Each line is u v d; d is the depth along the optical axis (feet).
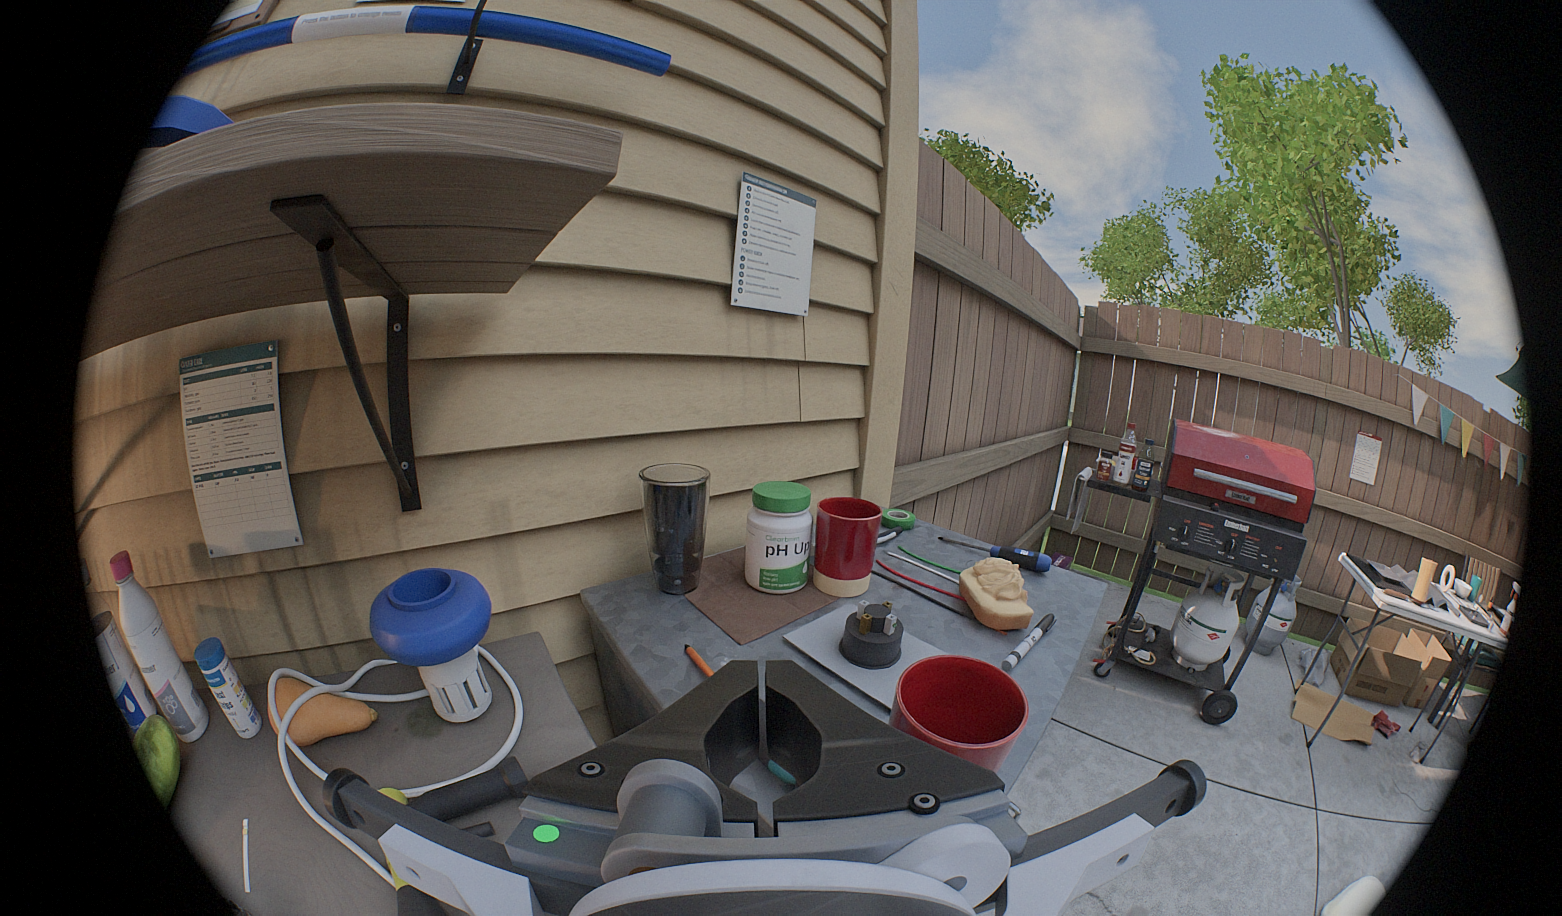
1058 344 6.679
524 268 0.809
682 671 1.203
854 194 2.245
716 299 1.852
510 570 1.417
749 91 1.600
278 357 0.641
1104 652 4.966
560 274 1.355
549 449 1.482
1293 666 3.653
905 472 3.337
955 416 4.072
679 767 0.170
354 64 0.460
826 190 2.124
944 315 3.547
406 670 0.992
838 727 0.282
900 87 2.241
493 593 1.363
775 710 0.350
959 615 1.614
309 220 0.228
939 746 0.612
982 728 0.802
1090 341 7.458
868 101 2.153
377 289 0.703
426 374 1.090
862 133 2.202
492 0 0.702
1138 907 1.466
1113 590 7.235
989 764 0.606
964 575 1.733
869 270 2.537
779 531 1.625
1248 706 3.320
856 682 1.193
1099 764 3.290
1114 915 1.498
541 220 0.494
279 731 0.374
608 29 1.073
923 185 2.978
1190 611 4.098
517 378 1.331
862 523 1.634
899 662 1.292
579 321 1.430
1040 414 6.463
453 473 1.219
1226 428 5.638
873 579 1.896
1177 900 1.326
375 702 0.798
